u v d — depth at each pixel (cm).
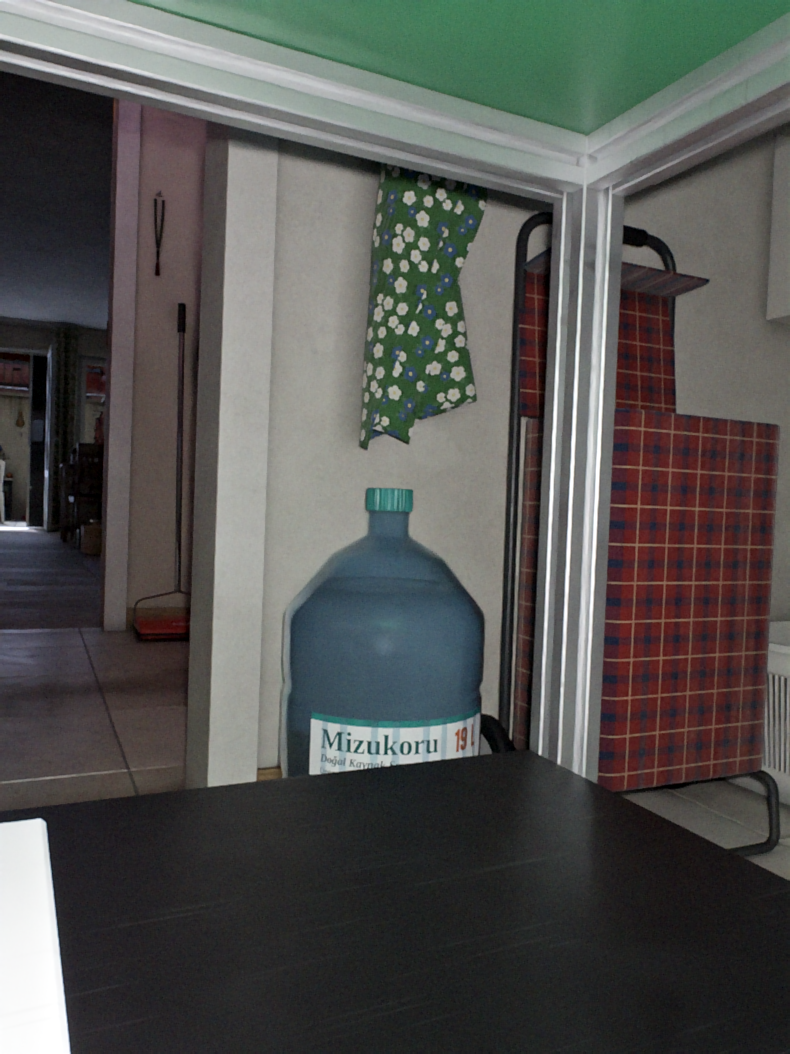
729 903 49.3
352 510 123.3
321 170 119.0
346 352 121.8
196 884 49.0
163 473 281.0
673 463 106.4
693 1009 38.6
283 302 117.5
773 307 156.1
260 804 62.2
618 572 103.8
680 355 149.0
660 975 41.3
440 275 115.8
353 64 63.3
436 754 97.5
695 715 109.9
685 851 56.6
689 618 108.7
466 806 63.5
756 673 114.4
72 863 51.2
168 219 278.2
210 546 116.9
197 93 59.2
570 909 47.8
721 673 111.6
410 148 67.0
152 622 261.0
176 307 280.5
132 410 275.9
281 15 57.2
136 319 275.2
